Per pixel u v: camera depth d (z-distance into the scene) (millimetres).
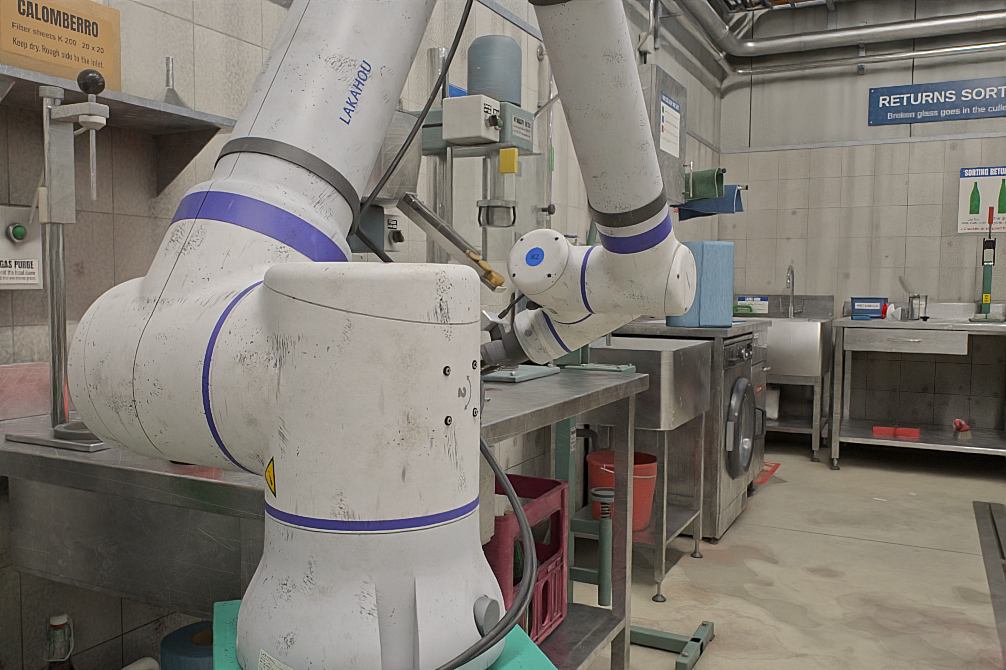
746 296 5877
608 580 2577
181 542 1105
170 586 1119
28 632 1454
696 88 5317
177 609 1124
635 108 1015
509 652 624
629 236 1107
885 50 5447
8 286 1321
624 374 2152
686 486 3613
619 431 2156
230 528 1064
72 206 1226
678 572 3188
